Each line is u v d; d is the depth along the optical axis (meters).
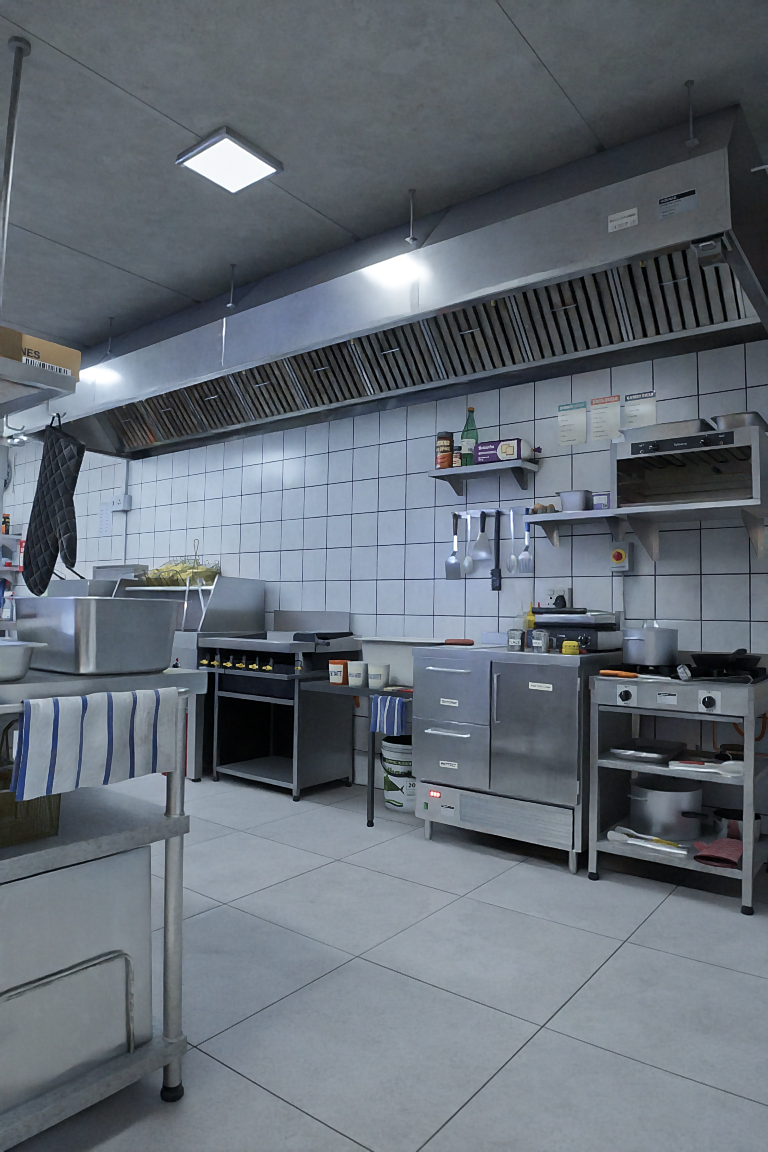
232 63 2.268
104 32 2.128
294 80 2.347
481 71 2.292
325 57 2.242
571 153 2.712
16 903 1.254
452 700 3.133
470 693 3.081
